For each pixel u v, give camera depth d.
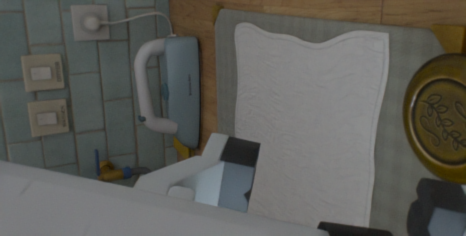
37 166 1.246
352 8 0.662
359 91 0.660
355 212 0.703
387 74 0.610
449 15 0.531
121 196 0.095
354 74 0.664
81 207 0.090
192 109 1.167
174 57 1.122
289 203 0.863
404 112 0.490
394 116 0.611
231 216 0.095
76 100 1.250
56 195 0.092
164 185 0.113
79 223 0.086
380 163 0.644
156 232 0.087
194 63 1.135
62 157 1.268
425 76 0.460
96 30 1.222
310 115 0.769
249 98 0.943
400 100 0.598
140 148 1.358
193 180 0.121
